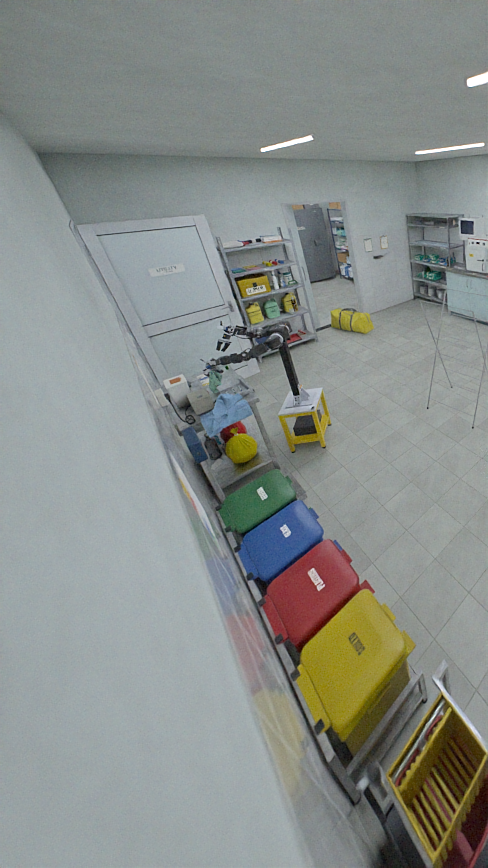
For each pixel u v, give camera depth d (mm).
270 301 4713
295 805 483
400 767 994
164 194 3757
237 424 2939
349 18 847
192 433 2047
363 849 957
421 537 2292
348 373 4345
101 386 663
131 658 260
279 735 619
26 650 167
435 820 1006
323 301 7145
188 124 2072
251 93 1465
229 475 2603
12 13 765
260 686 675
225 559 1245
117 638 255
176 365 3678
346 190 5339
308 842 453
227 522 1851
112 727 200
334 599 1484
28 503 230
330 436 3256
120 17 800
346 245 8116
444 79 1372
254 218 4486
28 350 374
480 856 1123
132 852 168
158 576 422
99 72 1149
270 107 1726
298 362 4669
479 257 5269
